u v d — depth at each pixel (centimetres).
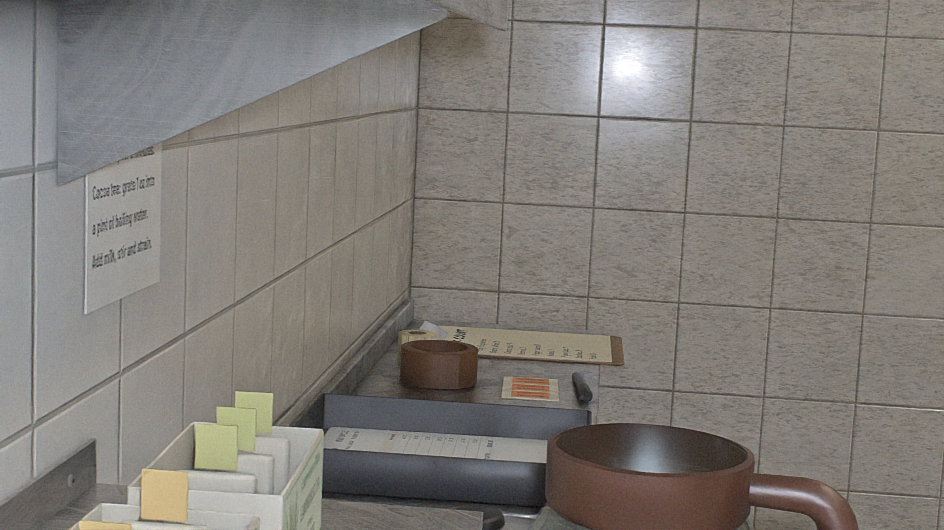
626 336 245.0
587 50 239.5
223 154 123.6
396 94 219.4
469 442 161.0
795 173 238.7
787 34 236.0
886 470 243.6
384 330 213.0
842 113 236.7
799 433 244.2
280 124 144.2
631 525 74.2
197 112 85.2
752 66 237.2
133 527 68.1
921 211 237.5
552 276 245.0
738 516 76.2
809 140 237.8
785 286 241.3
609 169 241.7
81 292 91.9
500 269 245.7
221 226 124.4
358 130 188.5
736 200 240.2
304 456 81.1
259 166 136.6
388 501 141.2
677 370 244.9
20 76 80.6
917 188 237.1
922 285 239.0
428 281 247.2
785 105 237.5
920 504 243.7
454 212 245.2
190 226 115.1
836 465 244.3
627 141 240.8
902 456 243.0
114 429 99.8
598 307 244.9
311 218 161.9
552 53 240.1
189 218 114.7
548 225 243.9
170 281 110.7
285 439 84.7
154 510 68.2
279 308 148.5
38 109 83.4
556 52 240.1
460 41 241.4
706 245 241.7
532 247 244.7
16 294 81.8
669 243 242.3
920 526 244.2
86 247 91.9
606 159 241.5
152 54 85.0
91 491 93.4
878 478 243.9
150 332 106.5
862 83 235.8
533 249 244.7
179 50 84.8
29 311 83.8
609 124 240.7
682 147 240.0
